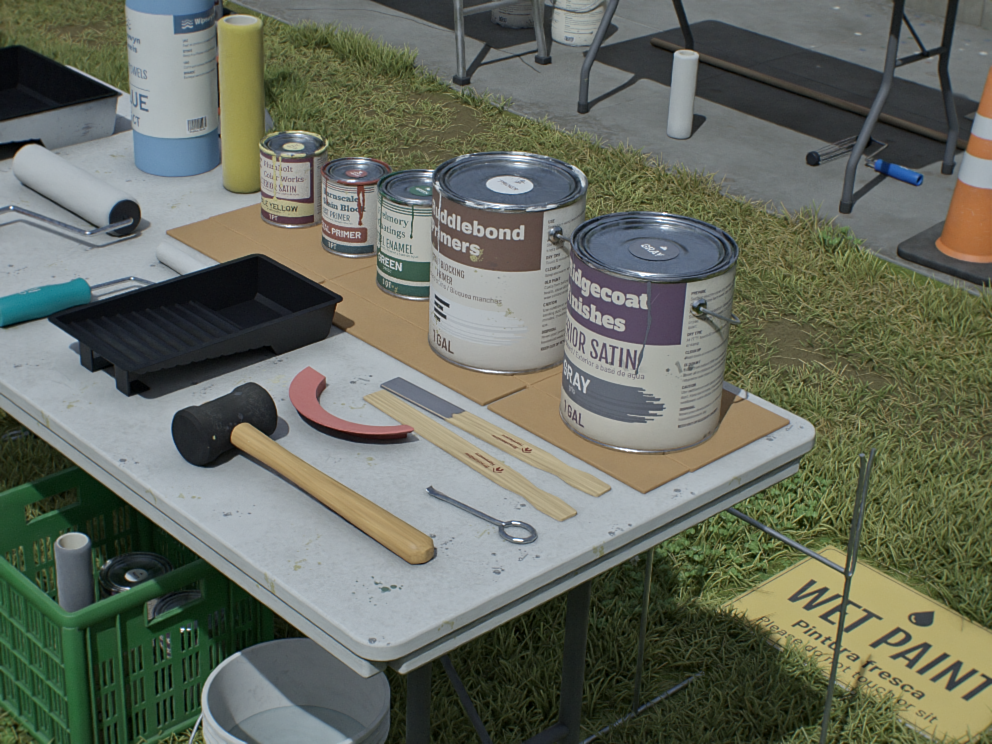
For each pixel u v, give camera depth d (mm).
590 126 4837
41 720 2479
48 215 2287
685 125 4755
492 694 2596
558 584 1645
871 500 3098
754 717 2599
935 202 4444
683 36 5612
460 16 5047
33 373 1907
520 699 2615
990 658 2767
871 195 4469
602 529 1679
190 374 1920
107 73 5006
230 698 2319
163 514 1716
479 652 2645
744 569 2966
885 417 3443
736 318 1812
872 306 3867
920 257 4085
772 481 1839
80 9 5595
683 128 4757
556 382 1927
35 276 2123
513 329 1912
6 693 2541
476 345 1927
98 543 2707
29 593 2358
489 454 1794
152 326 1952
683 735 2529
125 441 1788
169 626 2433
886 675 2717
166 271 2151
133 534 2749
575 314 1780
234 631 2525
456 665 2668
